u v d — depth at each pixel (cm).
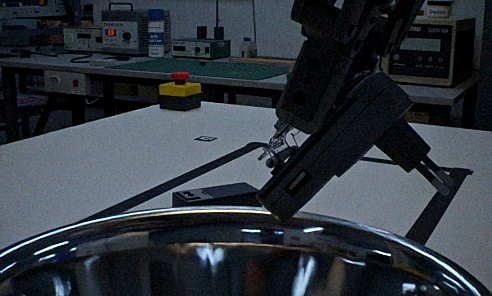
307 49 27.0
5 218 73.2
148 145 108.7
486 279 58.8
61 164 96.3
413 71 193.6
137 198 81.0
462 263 62.4
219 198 68.6
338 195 83.3
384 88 28.0
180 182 88.0
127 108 617.8
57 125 537.4
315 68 27.2
